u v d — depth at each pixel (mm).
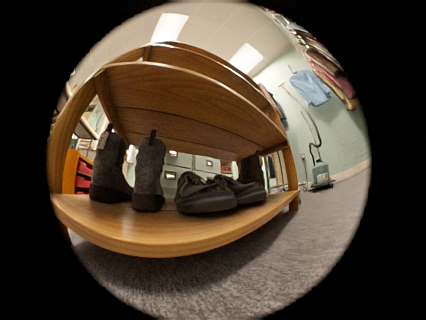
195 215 164
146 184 156
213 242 77
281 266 57
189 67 288
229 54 1082
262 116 263
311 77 337
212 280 67
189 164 830
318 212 159
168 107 229
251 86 381
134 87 134
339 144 296
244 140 428
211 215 165
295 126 907
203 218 145
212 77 352
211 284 58
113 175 147
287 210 353
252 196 200
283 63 746
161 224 100
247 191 212
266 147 494
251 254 127
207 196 150
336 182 322
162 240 60
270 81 1176
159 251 51
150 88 155
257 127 324
